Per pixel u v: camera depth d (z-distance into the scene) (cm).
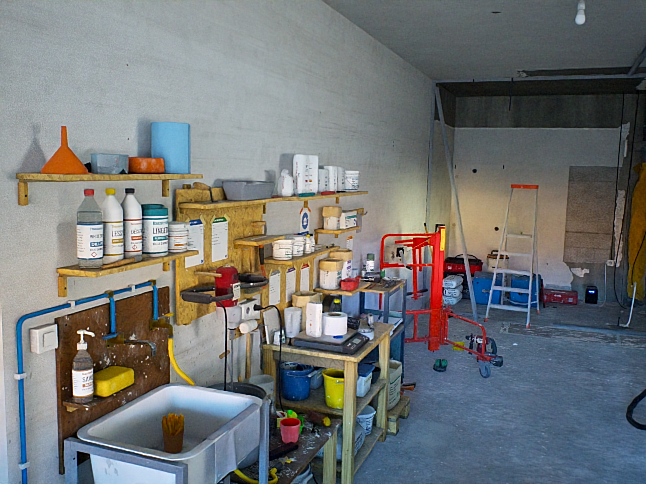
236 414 251.3
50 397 206.9
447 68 665.2
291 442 301.0
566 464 384.3
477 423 443.1
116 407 236.4
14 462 194.6
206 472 214.8
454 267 889.2
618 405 484.4
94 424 221.1
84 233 203.2
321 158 424.6
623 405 484.7
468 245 940.4
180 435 245.5
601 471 376.4
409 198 681.1
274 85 349.1
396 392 435.0
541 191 893.9
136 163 218.7
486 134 913.6
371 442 385.9
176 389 261.2
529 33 486.8
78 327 214.5
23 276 193.0
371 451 395.2
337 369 367.9
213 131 291.7
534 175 895.1
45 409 205.2
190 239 273.1
